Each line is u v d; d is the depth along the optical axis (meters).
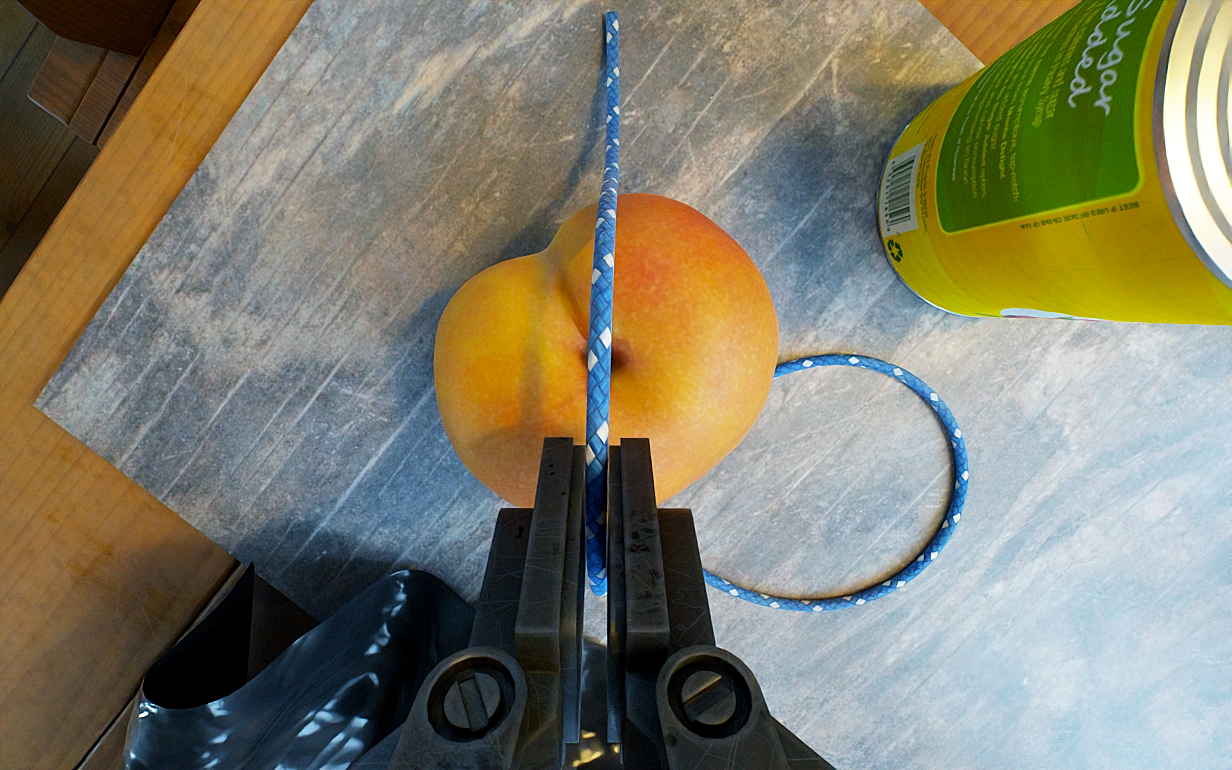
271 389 0.197
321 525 0.204
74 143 0.912
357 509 0.203
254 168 0.186
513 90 0.182
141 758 0.146
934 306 0.188
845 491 0.199
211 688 0.174
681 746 0.058
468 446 0.129
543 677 0.069
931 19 0.177
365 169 0.186
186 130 0.188
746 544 0.203
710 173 0.184
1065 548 0.201
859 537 0.202
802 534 0.202
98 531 0.209
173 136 0.188
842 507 0.200
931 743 0.213
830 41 0.178
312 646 0.172
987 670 0.209
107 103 0.469
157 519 0.208
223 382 0.197
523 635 0.066
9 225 0.933
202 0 0.182
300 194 0.187
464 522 0.203
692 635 0.074
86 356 0.197
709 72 0.180
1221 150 0.086
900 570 0.203
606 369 0.094
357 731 0.214
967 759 0.214
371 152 0.185
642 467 0.091
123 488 0.207
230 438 0.200
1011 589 0.204
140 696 0.143
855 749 0.214
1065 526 0.200
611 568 0.075
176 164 0.190
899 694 0.211
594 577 0.107
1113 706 0.210
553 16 0.178
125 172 0.190
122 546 0.210
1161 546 0.201
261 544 0.206
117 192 0.191
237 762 0.164
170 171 0.190
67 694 0.219
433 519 0.203
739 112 0.182
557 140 0.184
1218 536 0.200
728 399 0.123
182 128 0.188
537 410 0.122
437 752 0.056
